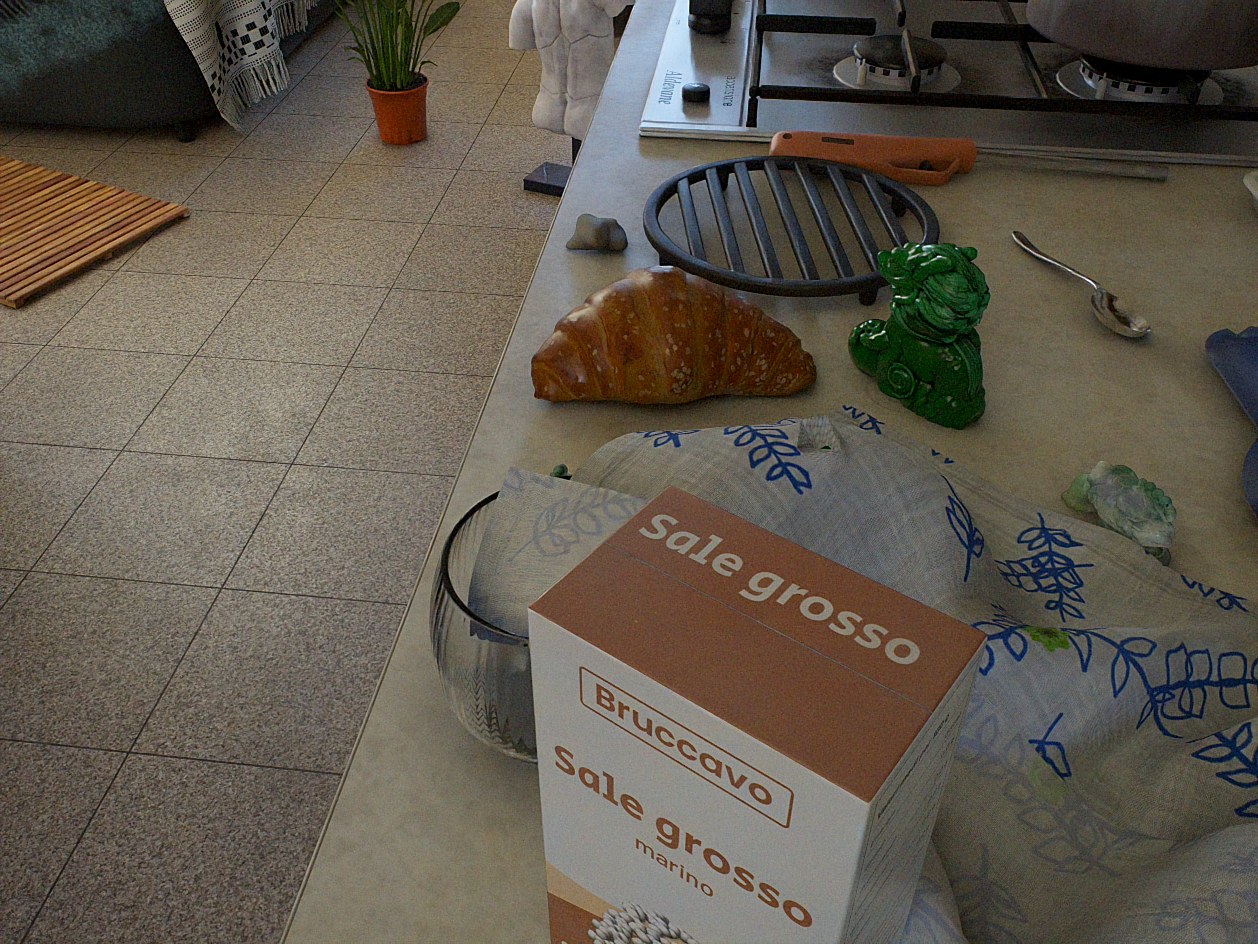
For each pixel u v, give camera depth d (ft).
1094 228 2.386
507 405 1.881
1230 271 2.243
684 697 0.764
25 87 9.797
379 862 1.220
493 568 1.280
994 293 2.173
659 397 1.819
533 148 10.070
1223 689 1.372
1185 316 2.108
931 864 1.104
